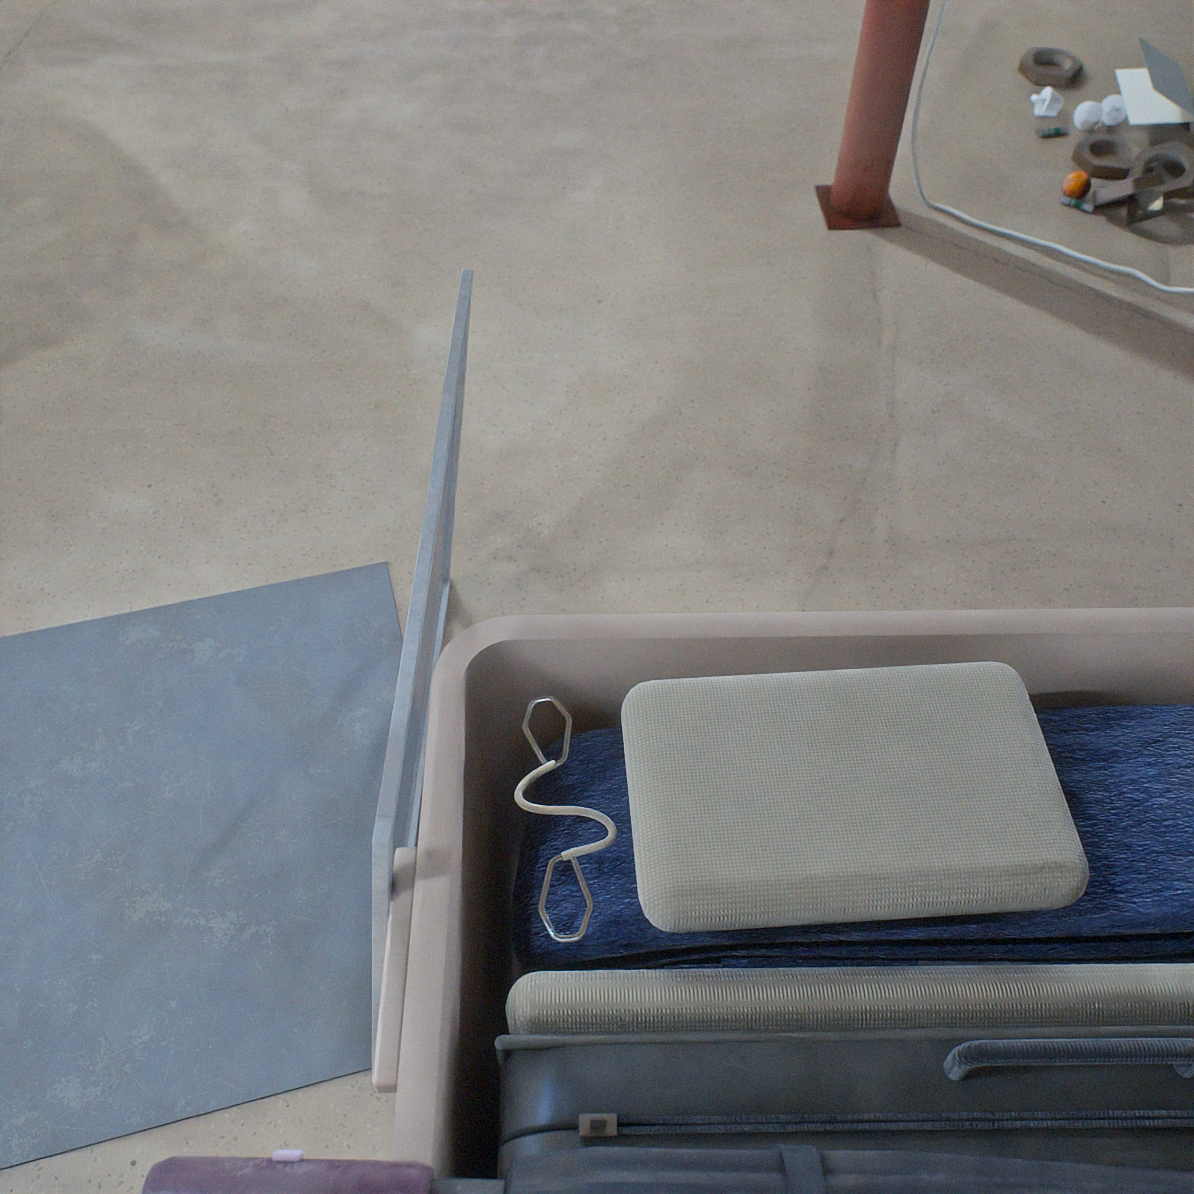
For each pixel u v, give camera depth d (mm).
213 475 1593
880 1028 766
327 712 1349
